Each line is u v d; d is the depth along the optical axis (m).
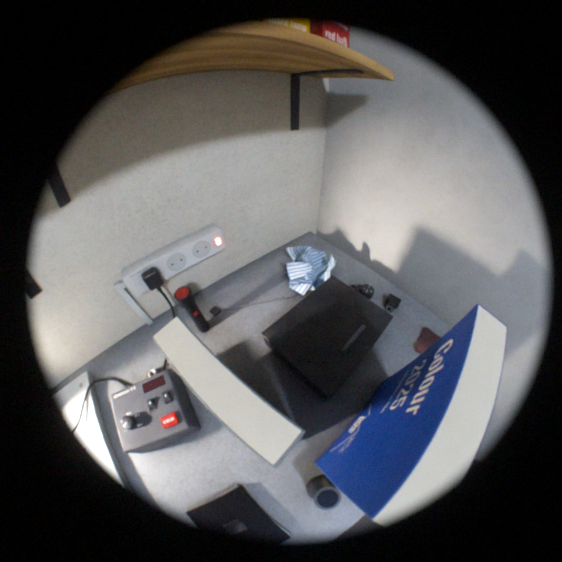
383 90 0.289
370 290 0.484
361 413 0.289
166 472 0.216
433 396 0.117
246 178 0.412
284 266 0.567
